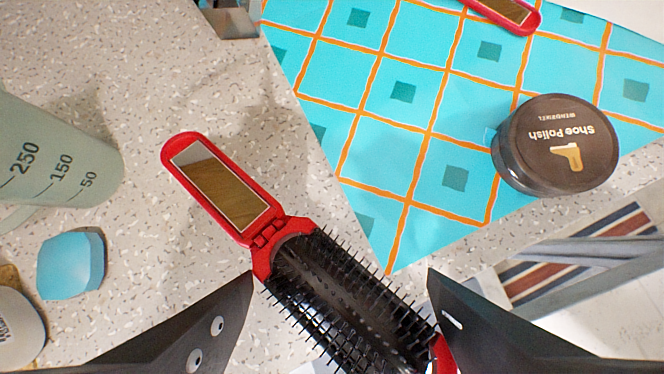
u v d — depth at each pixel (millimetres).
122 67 249
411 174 216
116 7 264
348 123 226
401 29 245
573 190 179
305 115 231
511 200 208
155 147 231
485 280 895
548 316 297
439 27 244
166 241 213
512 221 206
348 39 245
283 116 232
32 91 247
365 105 230
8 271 210
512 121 191
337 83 236
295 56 243
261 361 192
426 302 794
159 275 208
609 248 436
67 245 194
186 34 254
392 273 200
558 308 301
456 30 243
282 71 242
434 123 225
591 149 185
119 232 216
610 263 444
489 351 78
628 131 215
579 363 52
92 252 199
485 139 217
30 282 210
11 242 218
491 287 890
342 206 214
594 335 291
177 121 235
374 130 225
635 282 300
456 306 94
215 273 207
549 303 324
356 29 247
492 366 77
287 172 221
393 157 220
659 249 354
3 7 269
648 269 310
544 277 1029
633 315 294
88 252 196
